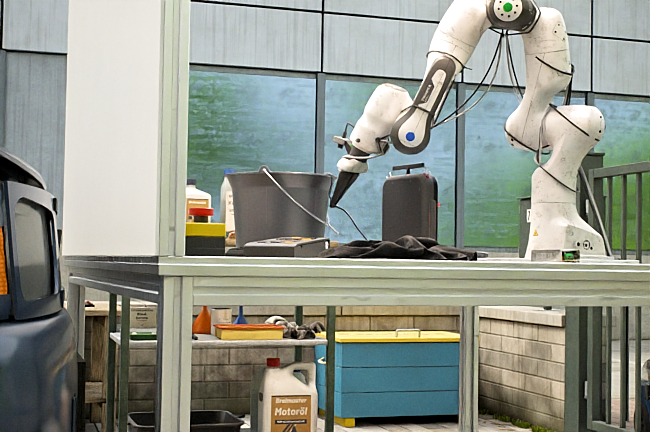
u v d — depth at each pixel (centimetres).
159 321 159.4
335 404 495.7
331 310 368.5
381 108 267.1
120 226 189.6
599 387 450.9
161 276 159.7
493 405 535.5
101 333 493.0
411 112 259.8
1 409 129.1
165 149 156.7
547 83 257.8
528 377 500.9
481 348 550.7
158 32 158.0
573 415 460.8
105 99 214.9
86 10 253.8
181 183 157.3
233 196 283.4
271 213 274.5
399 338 496.8
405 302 170.0
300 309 408.8
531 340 499.1
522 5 250.8
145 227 164.0
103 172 214.5
